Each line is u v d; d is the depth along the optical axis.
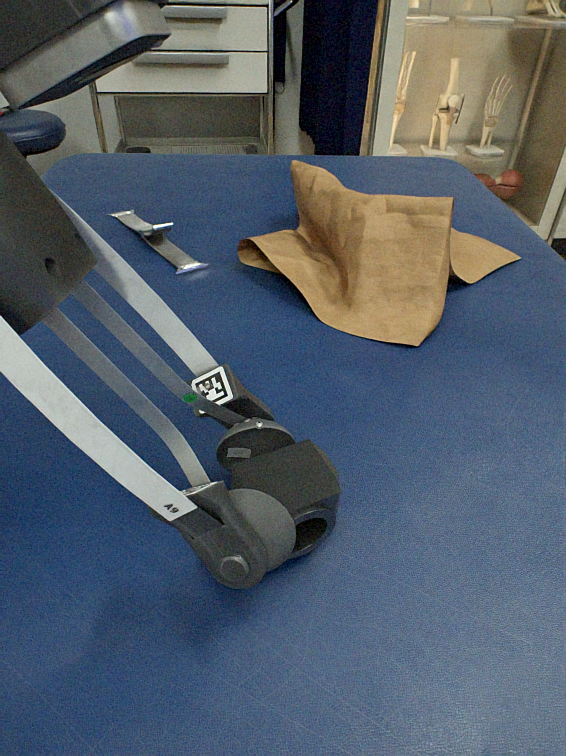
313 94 1.694
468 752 0.189
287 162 0.768
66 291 0.166
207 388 0.246
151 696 0.200
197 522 0.186
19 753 0.185
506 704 0.201
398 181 0.708
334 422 0.323
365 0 1.337
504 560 0.251
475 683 0.207
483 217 0.610
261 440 0.267
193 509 0.181
